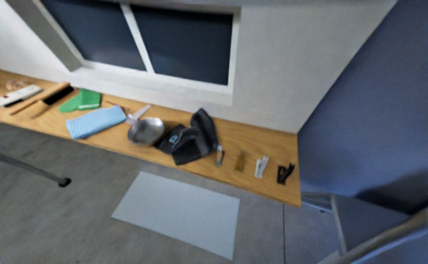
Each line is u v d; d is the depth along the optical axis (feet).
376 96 1.904
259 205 4.210
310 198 4.263
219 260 3.540
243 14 1.344
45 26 2.411
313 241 3.740
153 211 4.190
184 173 4.851
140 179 4.771
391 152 2.433
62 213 4.301
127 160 5.226
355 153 2.641
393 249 1.652
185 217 4.069
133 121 2.404
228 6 1.556
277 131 2.196
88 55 2.698
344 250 1.652
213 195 4.390
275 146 2.032
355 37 1.263
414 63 1.616
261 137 2.134
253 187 1.694
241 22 1.388
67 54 2.679
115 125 2.358
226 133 2.198
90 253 3.741
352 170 2.973
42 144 5.773
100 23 2.176
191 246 3.702
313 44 1.357
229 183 1.754
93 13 2.106
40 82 3.102
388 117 2.053
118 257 3.659
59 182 4.650
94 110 2.585
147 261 3.583
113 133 2.256
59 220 4.203
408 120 2.022
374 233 1.719
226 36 1.765
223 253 3.605
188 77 2.354
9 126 6.363
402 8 1.389
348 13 1.182
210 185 4.582
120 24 2.086
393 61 1.636
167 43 2.055
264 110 2.026
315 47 1.369
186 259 3.568
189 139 2.063
